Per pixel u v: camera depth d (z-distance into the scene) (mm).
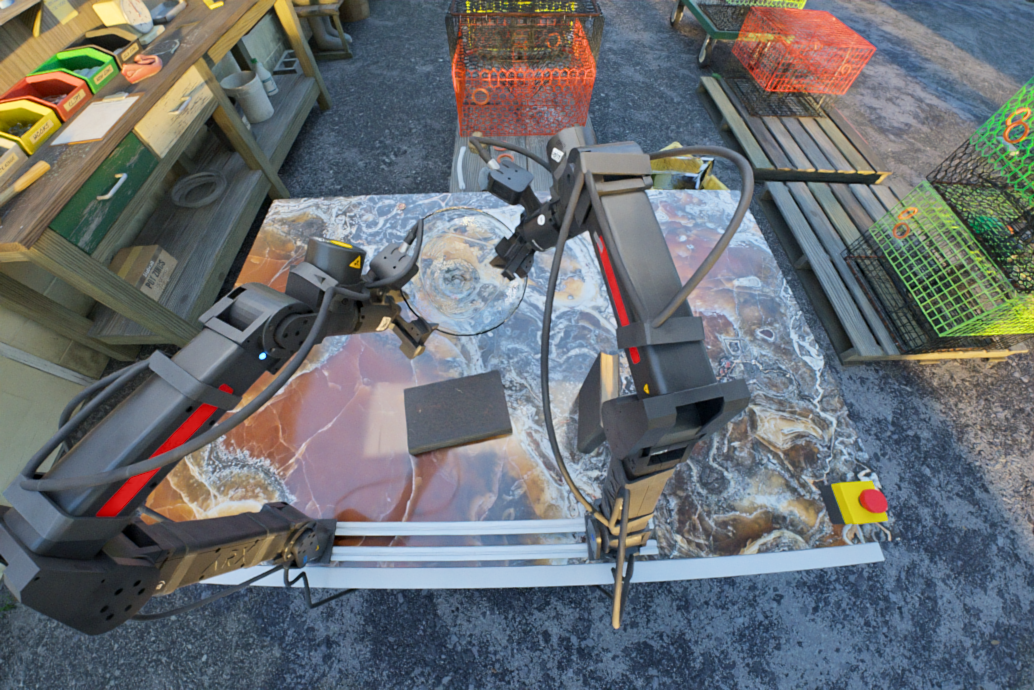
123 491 244
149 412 259
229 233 1772
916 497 1337
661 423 257
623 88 2909
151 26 1550
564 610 1190
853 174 2238
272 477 659
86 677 1061
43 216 945
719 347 790
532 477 659
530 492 646
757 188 2272
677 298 260
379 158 2445
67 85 1235
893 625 1128
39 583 192
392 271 433
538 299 859
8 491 210
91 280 1109
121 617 254
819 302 1800
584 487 649
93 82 1274
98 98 1273
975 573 1190
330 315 373
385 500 640
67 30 1332
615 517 393
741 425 702
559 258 301
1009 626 1095
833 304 1676
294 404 731
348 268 383
